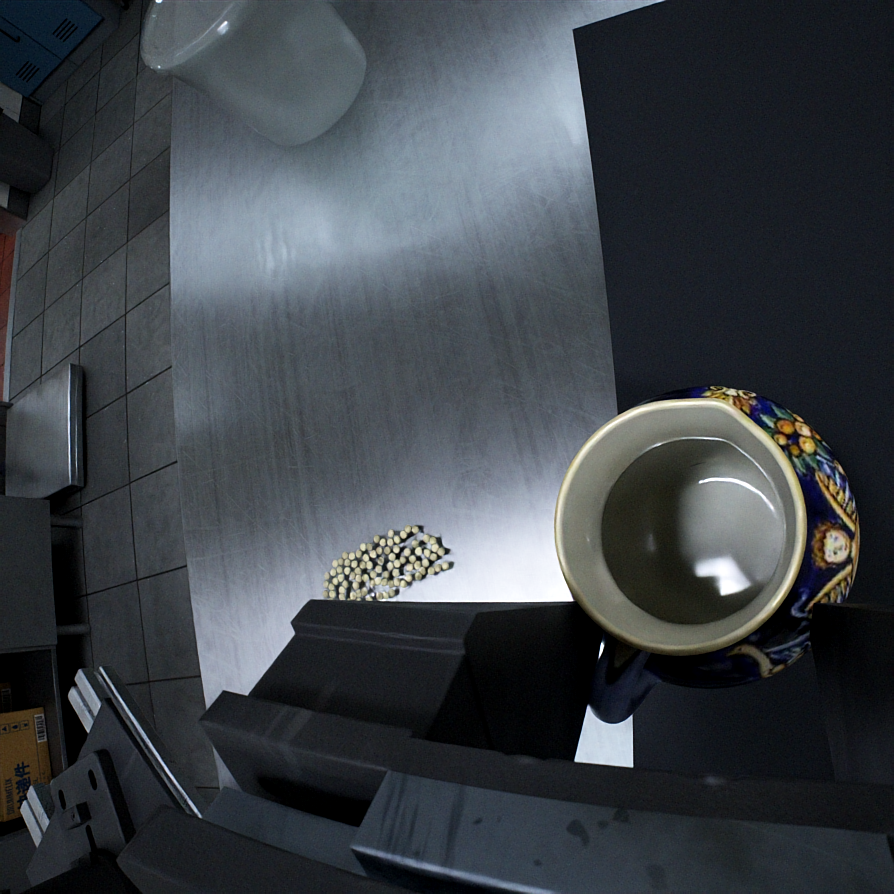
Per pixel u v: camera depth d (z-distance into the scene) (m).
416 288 0.337
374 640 0.072
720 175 0.264
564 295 0.296
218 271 0.421
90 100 2.453
